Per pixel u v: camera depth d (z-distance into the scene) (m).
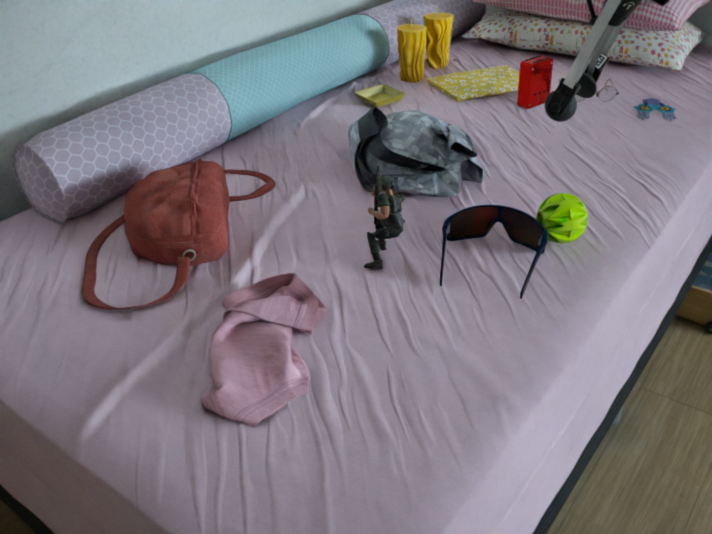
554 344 0.849
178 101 1.270
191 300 0.960
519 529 0.873
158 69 1.414
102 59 1.303
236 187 1.243
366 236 1.083
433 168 1.173
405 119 1.332
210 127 1.315
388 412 0.764
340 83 1.643
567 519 1.278
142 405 0.787
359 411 0.767
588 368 0.906
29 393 0.818
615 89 1.496
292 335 0.883
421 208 1.146
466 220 1.037
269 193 1.218
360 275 0.993
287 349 0.823
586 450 1.133
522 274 0.975
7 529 1.310
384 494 0.671
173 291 0.969
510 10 1.879
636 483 1.336
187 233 0.989
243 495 0.678
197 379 0.819
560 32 1.728
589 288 0.940
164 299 0.964
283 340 0.839
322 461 0.709
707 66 1.688
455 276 0.977
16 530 1.308
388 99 1.534
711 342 1.671
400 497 0.668
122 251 1.078
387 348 0.854
